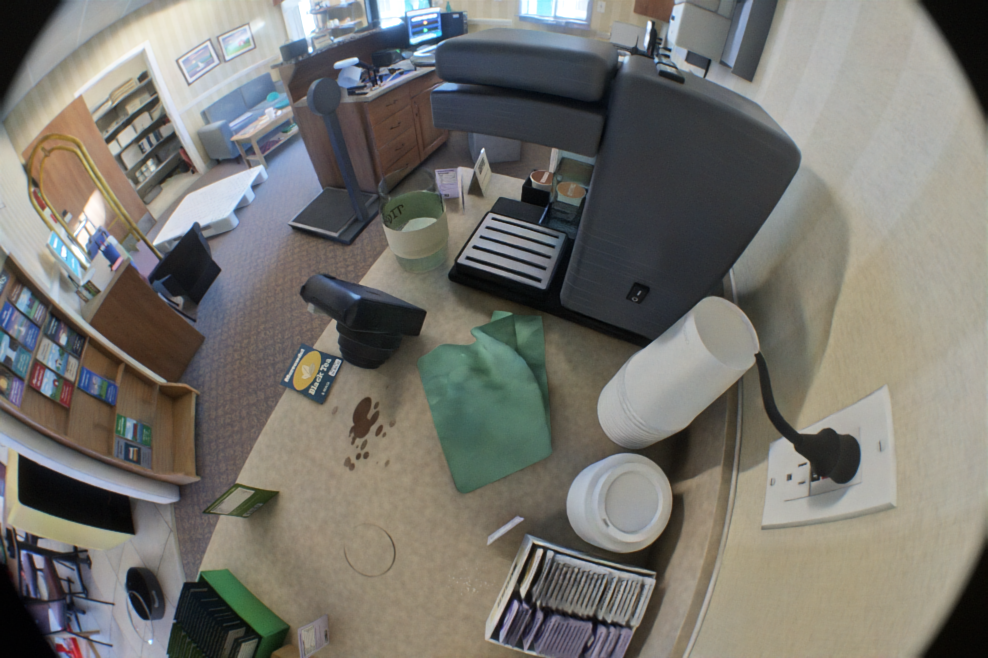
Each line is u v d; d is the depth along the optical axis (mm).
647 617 187
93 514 499
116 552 621
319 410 338
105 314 732
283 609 209
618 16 1780
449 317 406
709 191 185
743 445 211
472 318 405
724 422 231
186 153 2742
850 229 122
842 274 132
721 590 145
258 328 1453
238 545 240
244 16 1874
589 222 264
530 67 170
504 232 454
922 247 53
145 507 847
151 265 1450
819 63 118
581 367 369
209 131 2206
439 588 242
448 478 303
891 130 59
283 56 1177
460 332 394
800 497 117
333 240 1790
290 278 1635
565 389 354
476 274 399
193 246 1373
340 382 357
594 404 344
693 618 144
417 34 1793
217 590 172
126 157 1907
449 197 541
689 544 198
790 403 167
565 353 379
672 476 287
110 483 538
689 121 153
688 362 190
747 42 234
